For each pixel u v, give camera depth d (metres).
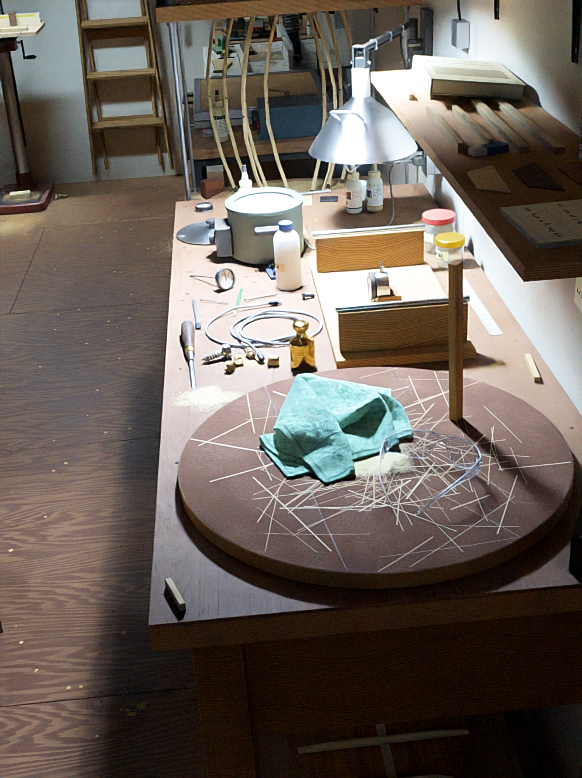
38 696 2.473
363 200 2.816
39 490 3.287
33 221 5.768
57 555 2.973
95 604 2.767
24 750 2.325
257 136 3.717
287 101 3.694
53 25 6.000
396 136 2.394
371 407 1.662
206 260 2.468
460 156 1.570
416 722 2.065
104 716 2.404
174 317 2.174
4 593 2.831
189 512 1.500
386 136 2.380
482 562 1.357
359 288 2.212
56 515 3.155
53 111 6.221
